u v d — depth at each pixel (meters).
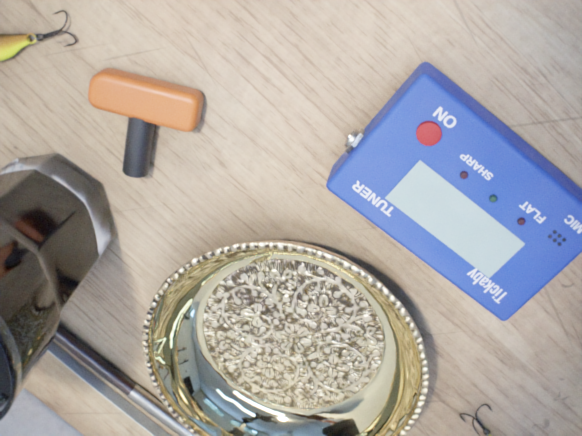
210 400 0.434
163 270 0.413
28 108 0.384
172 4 0.346
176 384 0.422
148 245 0.407
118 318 0.433
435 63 0.337
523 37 0.325
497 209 0.334
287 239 0.390
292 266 0.396
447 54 0.335
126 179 0.392
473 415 0.420
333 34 0.340
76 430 0.486
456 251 0.345
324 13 0.336
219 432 0.429
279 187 0.378
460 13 0.325
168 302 0.399
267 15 0.341
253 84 0.357
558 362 0.395
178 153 0.380
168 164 0.383
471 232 0.340
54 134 0.388
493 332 0.393
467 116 0.318
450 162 0.328
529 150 0.332
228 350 0.428
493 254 0.343
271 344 0.421
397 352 0.403
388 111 0.325
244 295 0.409
